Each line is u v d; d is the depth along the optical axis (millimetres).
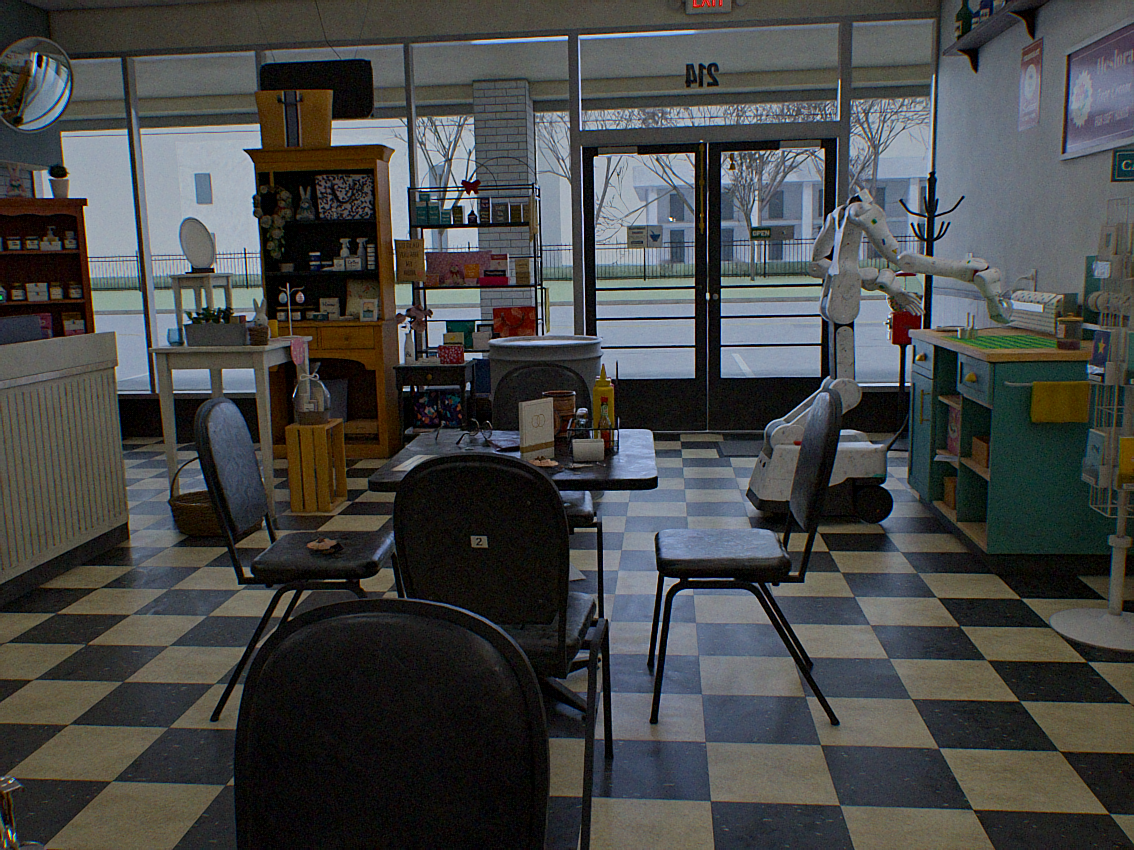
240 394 7852
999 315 4576
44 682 3257
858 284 4877
